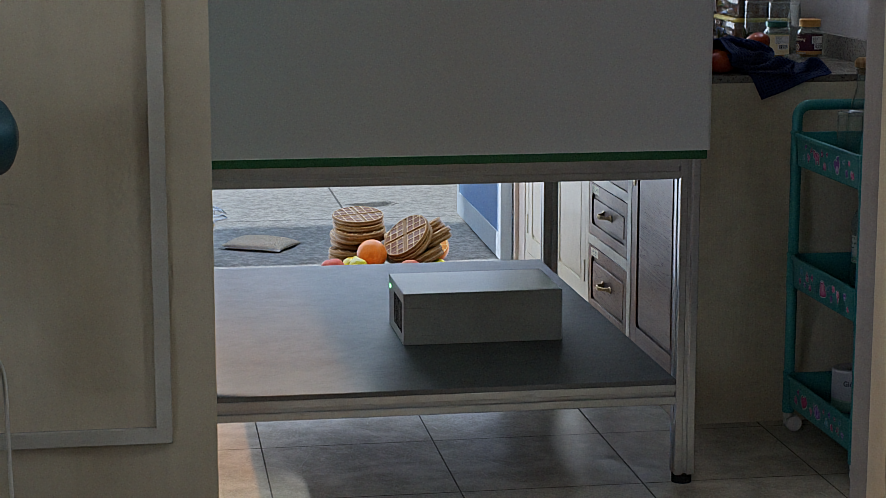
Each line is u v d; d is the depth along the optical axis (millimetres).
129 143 2830
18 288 2842
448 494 4096
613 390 4107
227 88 3847
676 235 4097
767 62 4527
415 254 6352
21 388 2869
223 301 4924
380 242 6373
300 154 3893
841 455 4383
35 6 2774
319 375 4159
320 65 3868
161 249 2851
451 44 3903
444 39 3899
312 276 5251
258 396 3986
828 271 4530
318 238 7188
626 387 4110
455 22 3897
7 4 2767
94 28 2793
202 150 2849
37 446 2874
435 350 4389
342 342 4469
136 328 2880
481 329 4462
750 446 4455
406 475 4231
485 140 3950
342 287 5102
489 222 6922
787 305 4532
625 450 4422
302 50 3857
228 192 8317
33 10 2775
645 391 4119
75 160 2822
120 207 2844
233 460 4344
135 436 2895
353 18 3862
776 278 4610
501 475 4231
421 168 3955
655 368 4221
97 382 2885
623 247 5139
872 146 3127
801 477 4216
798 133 4434
